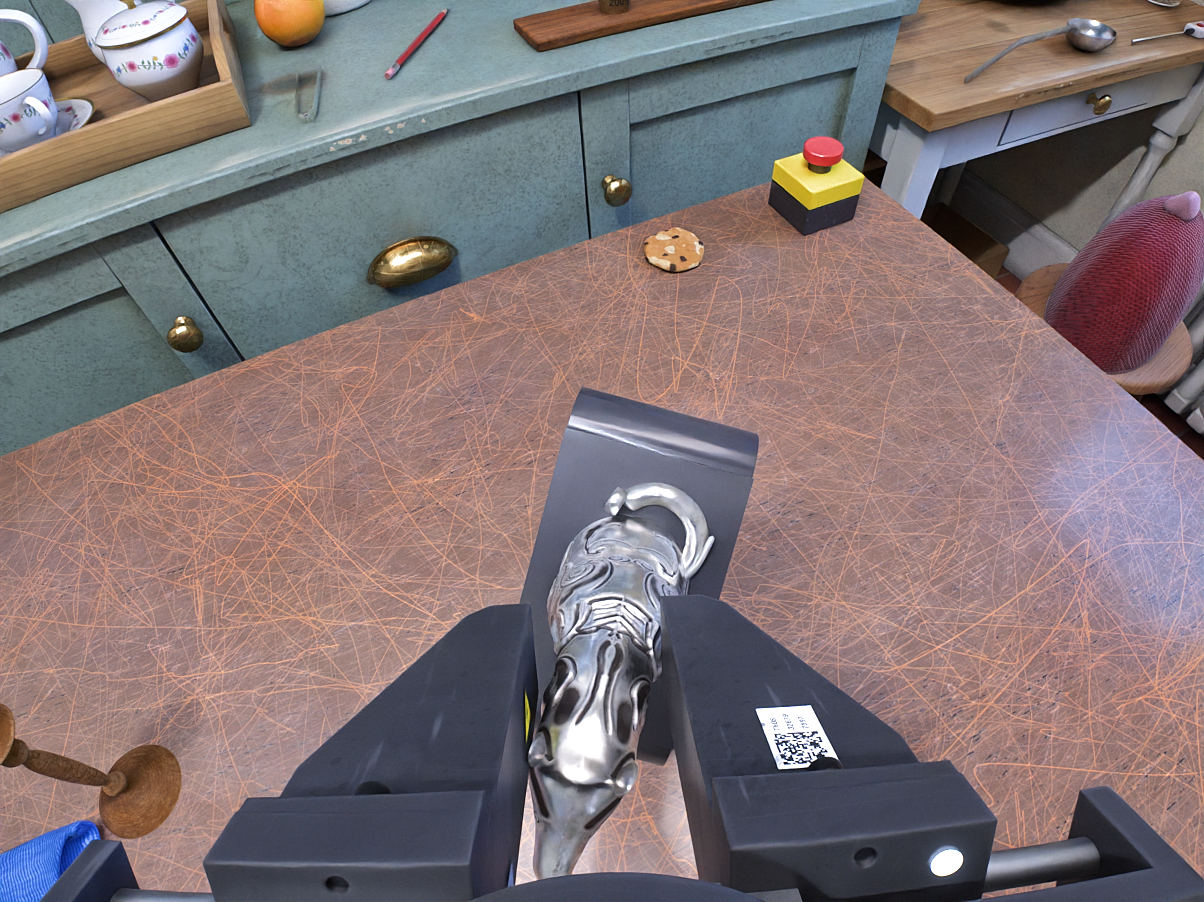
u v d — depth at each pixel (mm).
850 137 849
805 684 119
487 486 520
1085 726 388
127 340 637
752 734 106
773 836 77
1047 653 417
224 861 75
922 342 587
